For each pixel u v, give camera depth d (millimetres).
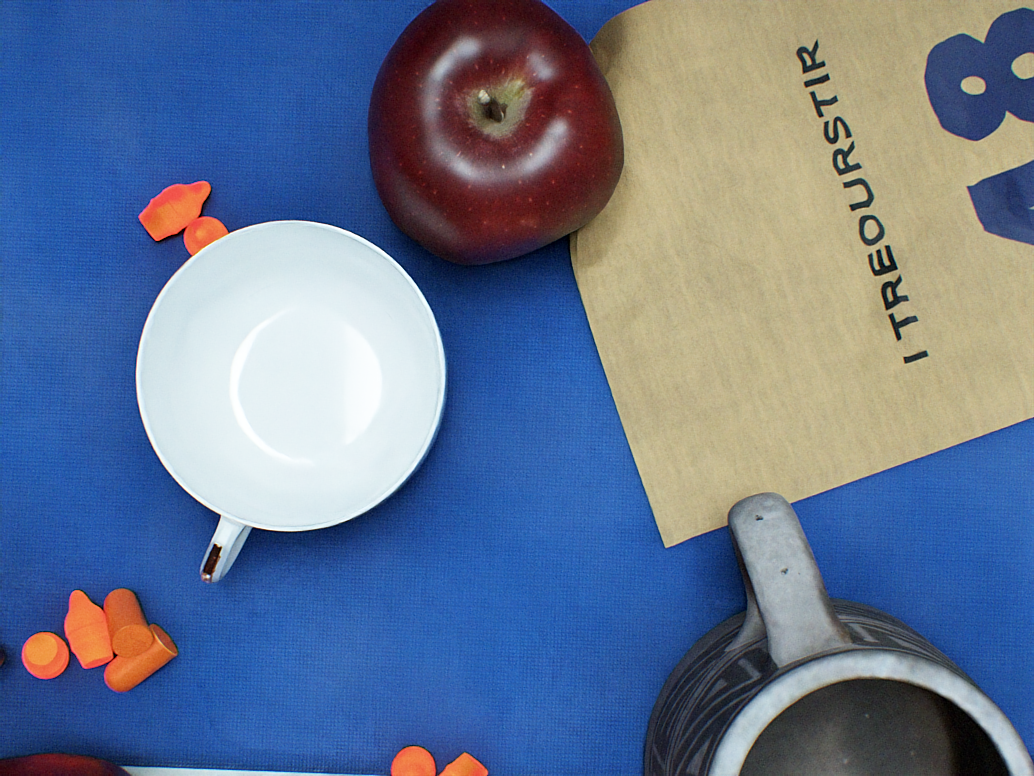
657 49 629
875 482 628
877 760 615
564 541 626
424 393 614
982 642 626
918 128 631
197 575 625
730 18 632
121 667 613
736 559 626
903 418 627
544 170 544
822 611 534
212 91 632
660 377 628
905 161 631
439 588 626
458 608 625
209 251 569
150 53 632
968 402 627
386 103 551
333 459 622
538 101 548
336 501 610
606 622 625
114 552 625
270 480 618
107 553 625
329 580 625
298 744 623
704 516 625
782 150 631
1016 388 627
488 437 628
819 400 627
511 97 555
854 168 631
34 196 630
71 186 630
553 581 626
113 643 603
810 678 519
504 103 558
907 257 629
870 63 632
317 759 623
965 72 632
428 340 606
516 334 629
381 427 622
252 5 633
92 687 624
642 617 626
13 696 623
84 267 629
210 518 626
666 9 630
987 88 632
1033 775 519
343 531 626
